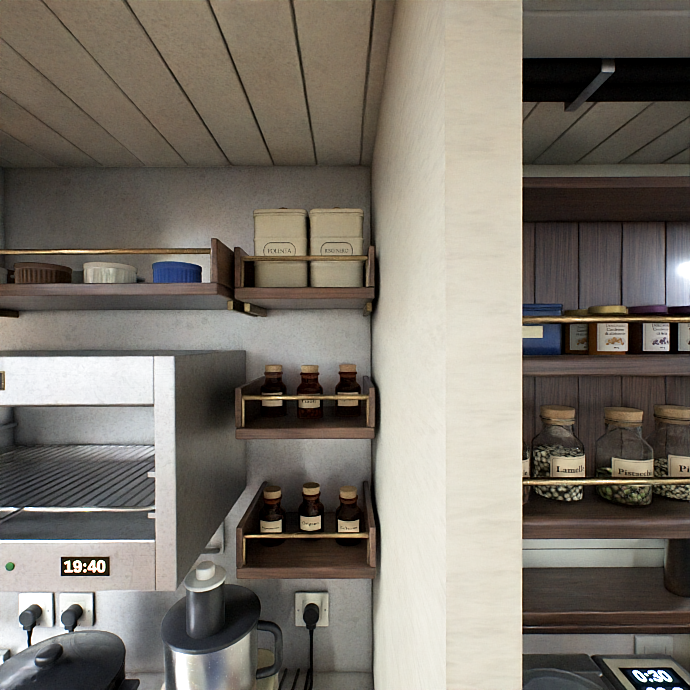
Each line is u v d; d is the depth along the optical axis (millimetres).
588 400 963
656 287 960
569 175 953
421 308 332
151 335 953
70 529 588
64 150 868
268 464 956
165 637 677
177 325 953
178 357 567
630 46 509
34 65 601
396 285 492
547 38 495
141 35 543
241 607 748
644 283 960
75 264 952
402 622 451
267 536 723
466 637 254
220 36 547
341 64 602
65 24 524
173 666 665
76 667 720
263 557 752
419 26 335
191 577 694
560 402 963
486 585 254
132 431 925
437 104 272
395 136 495
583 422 963
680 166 949
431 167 291
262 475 956
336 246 786
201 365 658
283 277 787
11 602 959
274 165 949
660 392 962
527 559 1077
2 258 943
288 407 935
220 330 953
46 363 553
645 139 831
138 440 925
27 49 568
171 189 950
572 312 893
